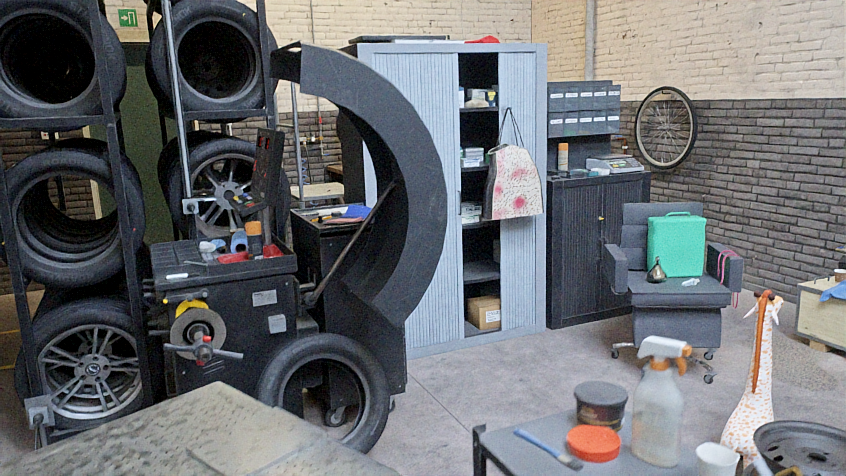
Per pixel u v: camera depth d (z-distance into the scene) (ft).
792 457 7.163
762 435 7.629
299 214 10.593
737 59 15.918
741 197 16.266
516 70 12.634
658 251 11.752
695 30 16.959
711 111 16.786
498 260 14.418
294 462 4.613
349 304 9.794
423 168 7.660
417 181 7.659
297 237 10.777
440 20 22.184
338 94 7.082
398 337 10.242
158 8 14.591
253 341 9.306
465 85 13.698
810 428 7.732
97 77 9.537
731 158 16.417
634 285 11.482
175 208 10.778
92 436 5.092
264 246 9.787
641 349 4.235
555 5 22.225
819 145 14.284
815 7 14.017
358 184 12.107
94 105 9.505
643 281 11.701
